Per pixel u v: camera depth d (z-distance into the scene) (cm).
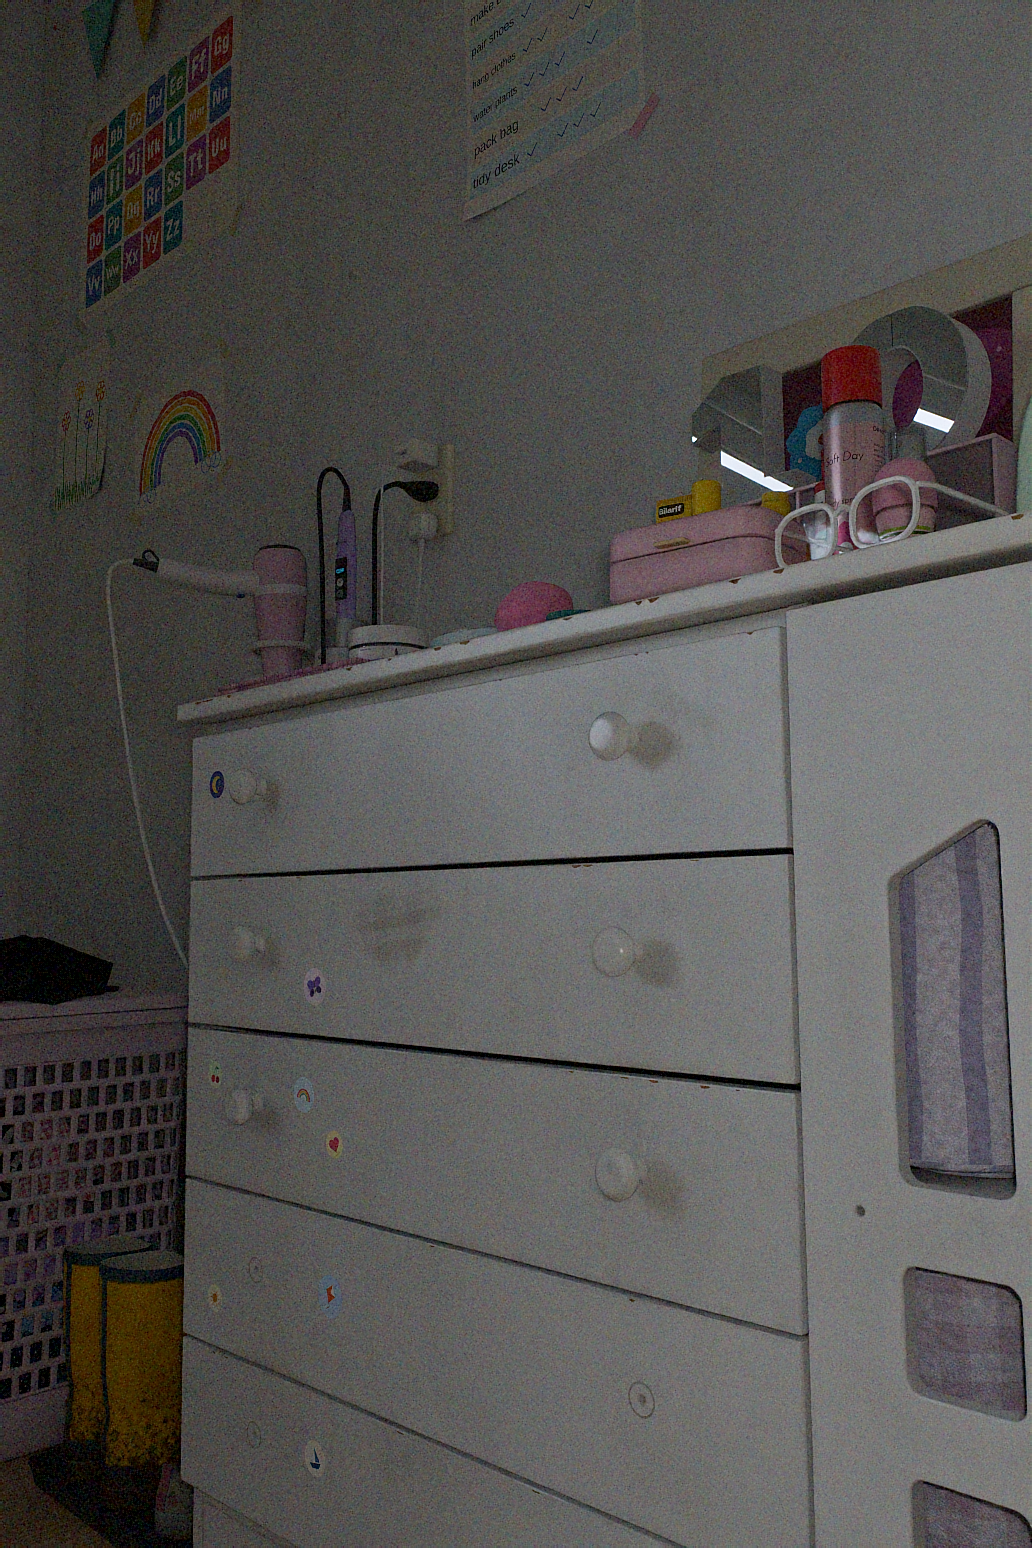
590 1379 88.6
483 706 100.8
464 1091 99.4
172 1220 186.3
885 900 75.2
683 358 142.3
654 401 144.9
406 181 180.0
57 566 250.8
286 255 200.5
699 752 85.6
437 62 176.9
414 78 180.3
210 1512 123.1
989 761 71.3
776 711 81.5
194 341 218.9
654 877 87.5
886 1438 72.9
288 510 195.3
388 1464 102.7
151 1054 182.6
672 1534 82.9
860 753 77.0
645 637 92.0
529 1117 94.3
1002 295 114.1
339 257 190.3
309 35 200.0
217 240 215.7
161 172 230.9
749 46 138.7
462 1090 99.6
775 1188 79.2
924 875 77.9
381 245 183.1
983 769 71.5
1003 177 117.0
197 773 130.4
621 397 148.5
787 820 80.5
